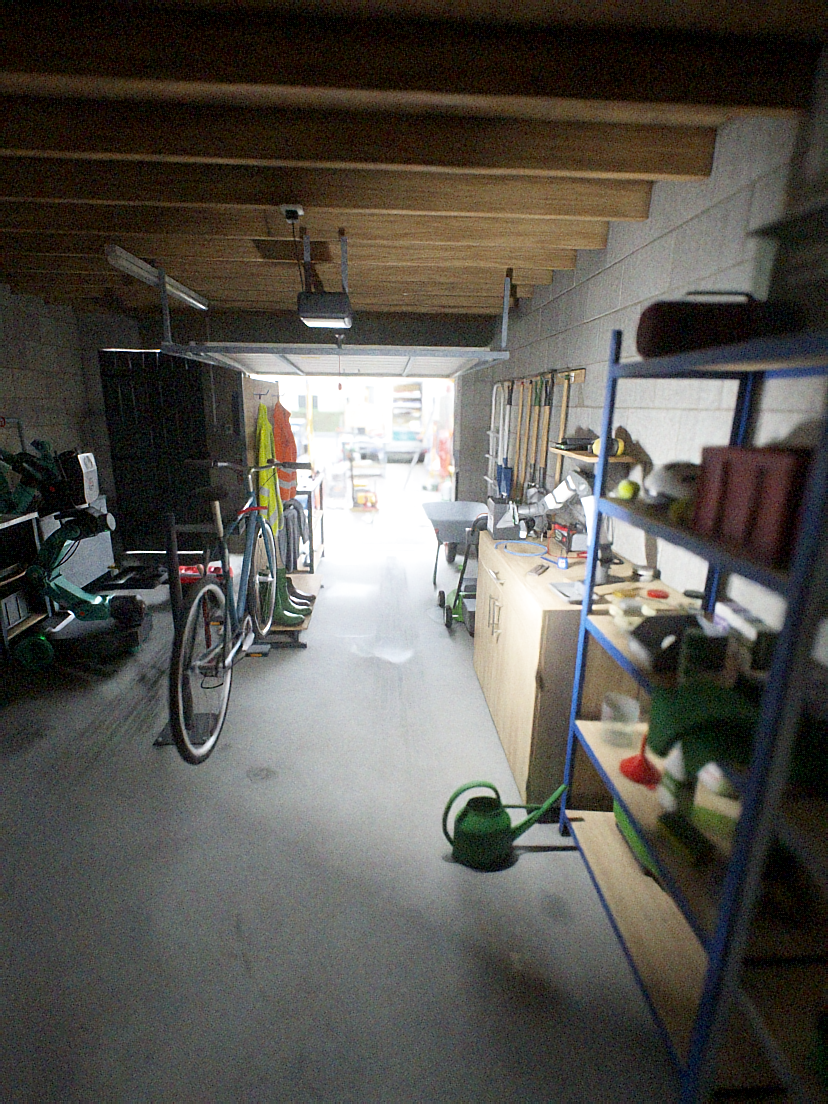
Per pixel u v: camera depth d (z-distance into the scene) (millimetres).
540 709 1971
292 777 2349
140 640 3456
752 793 1003
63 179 2143
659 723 1314
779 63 1408
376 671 3286
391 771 2397
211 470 5541
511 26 1351
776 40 1388
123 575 2515
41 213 2548
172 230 2594
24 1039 1376
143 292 4238
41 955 1584
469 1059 1348
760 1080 1215
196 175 2162
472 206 2241
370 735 2654
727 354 1079
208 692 3022
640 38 1378
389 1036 1395
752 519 1048
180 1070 1317
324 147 1782
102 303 4639
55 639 3266
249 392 3333
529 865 1919
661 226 2188
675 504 1312
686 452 2008
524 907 1758
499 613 2518
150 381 5292
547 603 1919
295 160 1788
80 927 1670
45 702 2899
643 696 1978
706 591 1845
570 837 2046
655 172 1851
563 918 1722
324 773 2378
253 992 1494
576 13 1303
